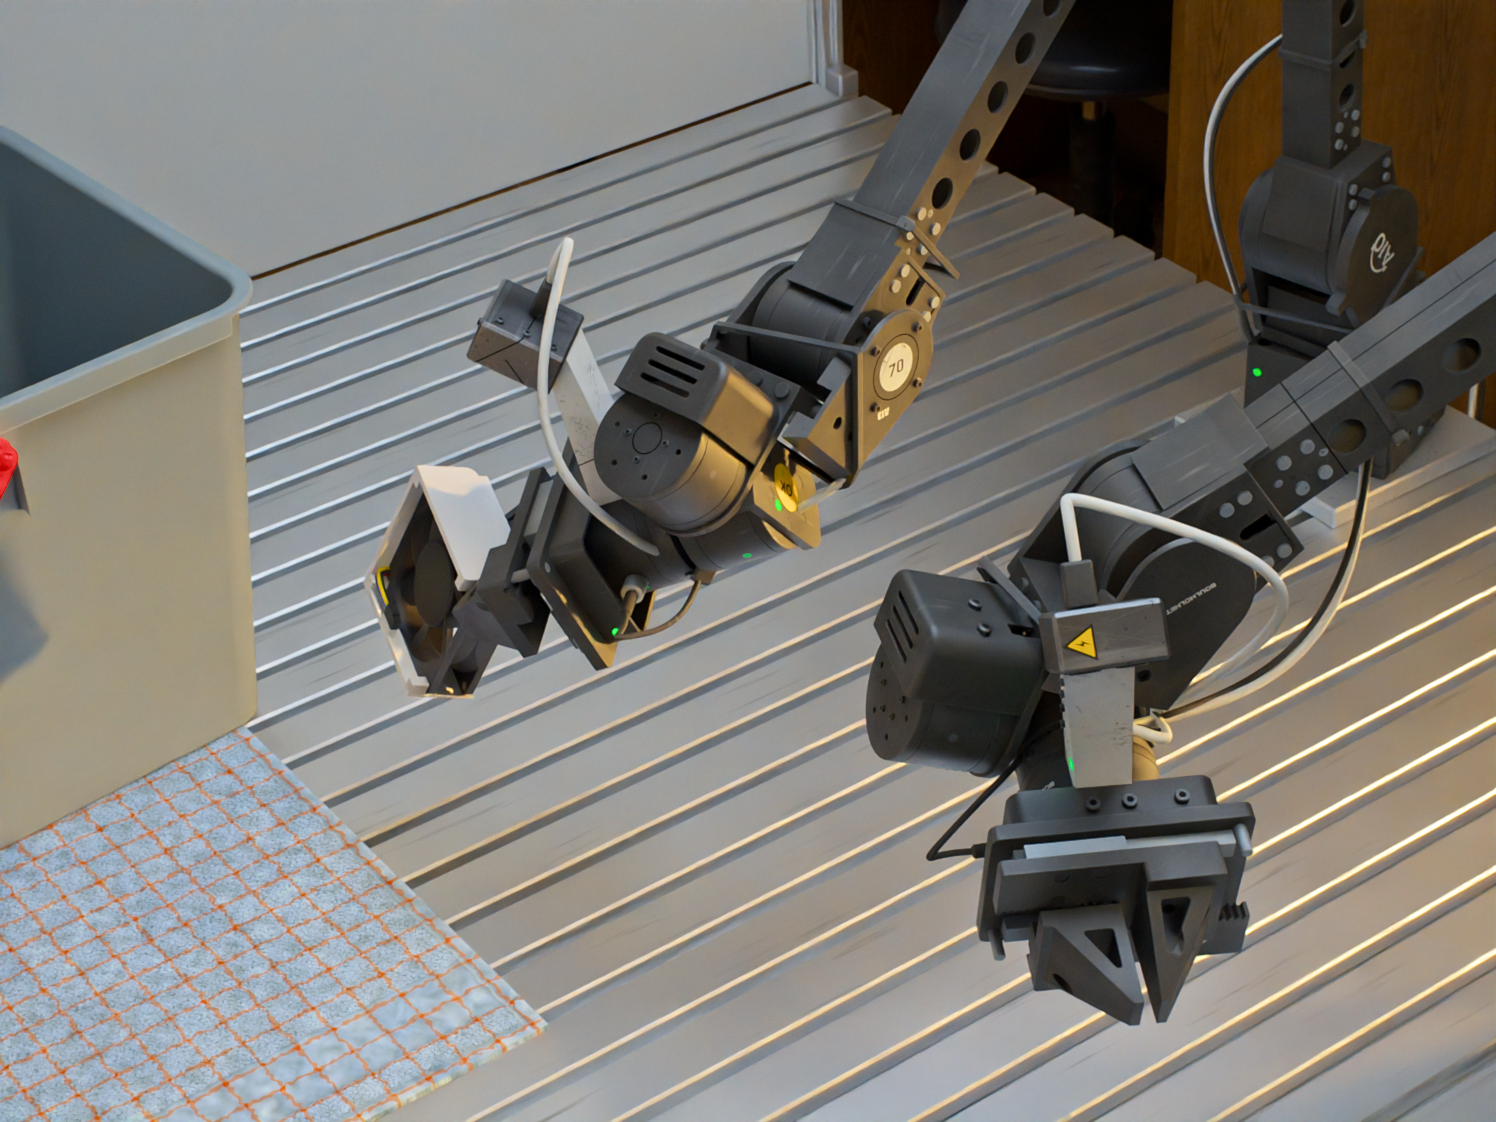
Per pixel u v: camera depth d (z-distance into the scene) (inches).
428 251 82.63
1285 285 69.35
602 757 62.90
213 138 78.67
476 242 82.50
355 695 65.11
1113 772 45.87
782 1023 55.91
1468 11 113.99
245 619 62.75
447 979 57.11
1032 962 46.37
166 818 61.59
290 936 58.34
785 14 88.50
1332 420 45.56
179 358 58.30
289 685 65.53
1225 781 61.36
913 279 54.12
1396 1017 55.62
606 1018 56.22
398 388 76.05
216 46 77.49
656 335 52.20
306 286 80.78
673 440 51.59
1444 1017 55.32
